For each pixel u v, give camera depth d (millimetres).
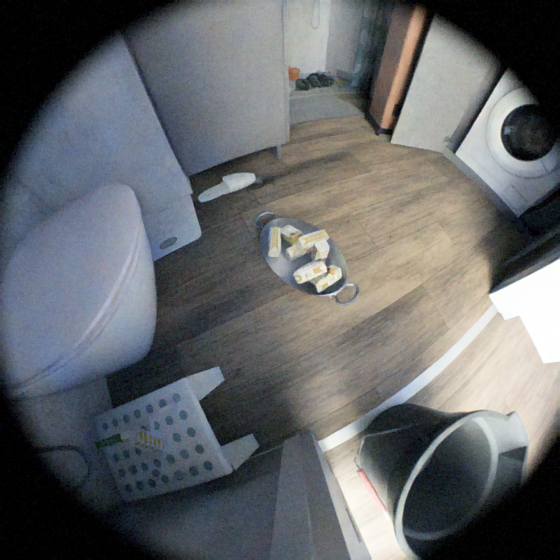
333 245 697
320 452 405
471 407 491
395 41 603
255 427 508
